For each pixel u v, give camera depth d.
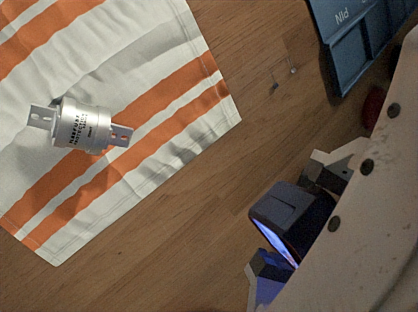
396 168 0.065
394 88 0.077
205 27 0.179
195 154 0.217
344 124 0.321
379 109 0.328
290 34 0.220
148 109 0.182
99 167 0.178
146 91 0.176
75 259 0.196
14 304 0.173
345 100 0.303
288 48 0.225
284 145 0.271
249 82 0.218
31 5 0.112
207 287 0.306
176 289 0.278
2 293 0.163
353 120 0.331
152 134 0.191
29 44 0.122
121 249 0.217
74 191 0.174
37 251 0.173
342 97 0.280
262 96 0.231
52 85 0.140
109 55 0.152
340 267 0.068
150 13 0.154
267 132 0.251
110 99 0.165
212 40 0.186
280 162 0.279
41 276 0.182
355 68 0.287
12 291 0.169
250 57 0.209
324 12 0.227
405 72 0.073
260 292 0.114
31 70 0.129
